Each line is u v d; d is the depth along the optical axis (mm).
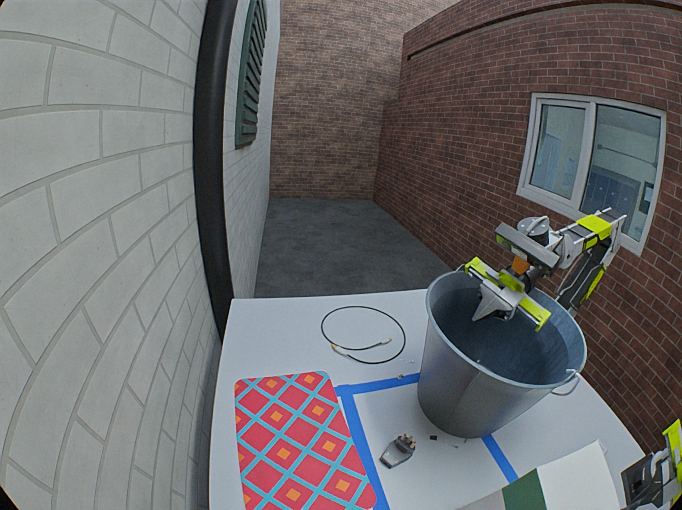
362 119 4886
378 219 4478
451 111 2767
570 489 100
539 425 361
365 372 533
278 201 4991
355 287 2470
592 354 1131
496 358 515
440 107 2979
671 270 589
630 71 607
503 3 1461
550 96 1412
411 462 334
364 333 652
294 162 4978
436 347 364
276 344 584
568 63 1110
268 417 399
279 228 3682
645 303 771
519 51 1549
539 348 413
